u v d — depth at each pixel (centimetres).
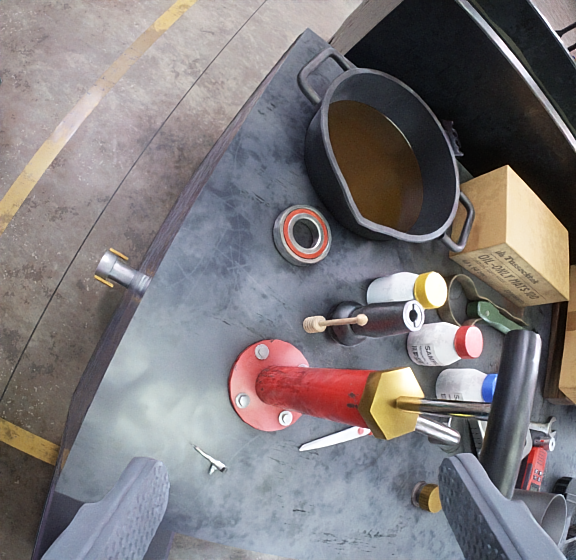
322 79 59.4
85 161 130.3
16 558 93.4
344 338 47.9
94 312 124.6
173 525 37.0
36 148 121.2
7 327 108.5
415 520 54.1
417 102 59.4
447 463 13.0
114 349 40.5
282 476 44.6
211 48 165.9
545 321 84.4
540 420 77.4
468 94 65.5
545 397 78.2
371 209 57.6
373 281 56.4
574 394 71.6
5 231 112.4
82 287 123.8
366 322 41.1
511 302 76.8
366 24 67.8
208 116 159.5
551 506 53.3
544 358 81.7
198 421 40.9
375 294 54.1
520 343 20.7
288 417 44.9
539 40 80.2
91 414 35.4
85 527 9.2
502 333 73.1
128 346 38.6
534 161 72.0
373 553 49.2
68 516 87.9
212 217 46.0
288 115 54.5
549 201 79.4
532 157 71.4
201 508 39.0
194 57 160.5
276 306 48.3
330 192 51.1
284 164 52.6
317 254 50.6
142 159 141.9
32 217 117.9
